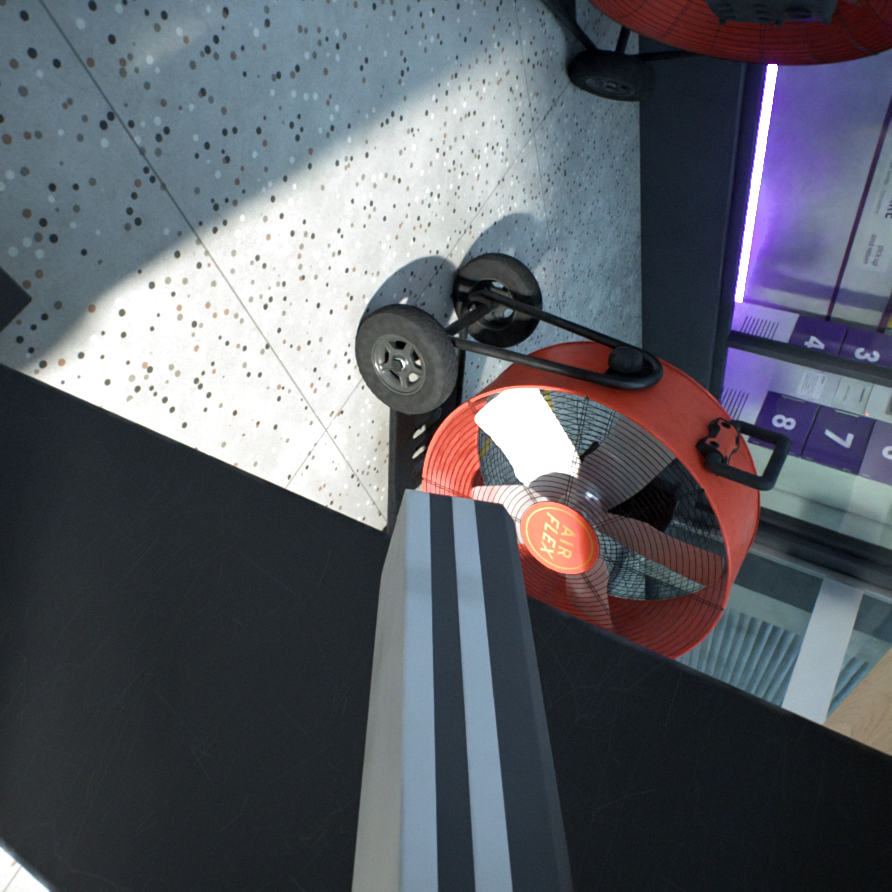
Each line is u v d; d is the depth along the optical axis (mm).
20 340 827
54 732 375
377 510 1655
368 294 1368
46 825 350
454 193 1516
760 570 4443
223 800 339
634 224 2610
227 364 1114
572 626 348
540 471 1512
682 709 318
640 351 1358
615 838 298
